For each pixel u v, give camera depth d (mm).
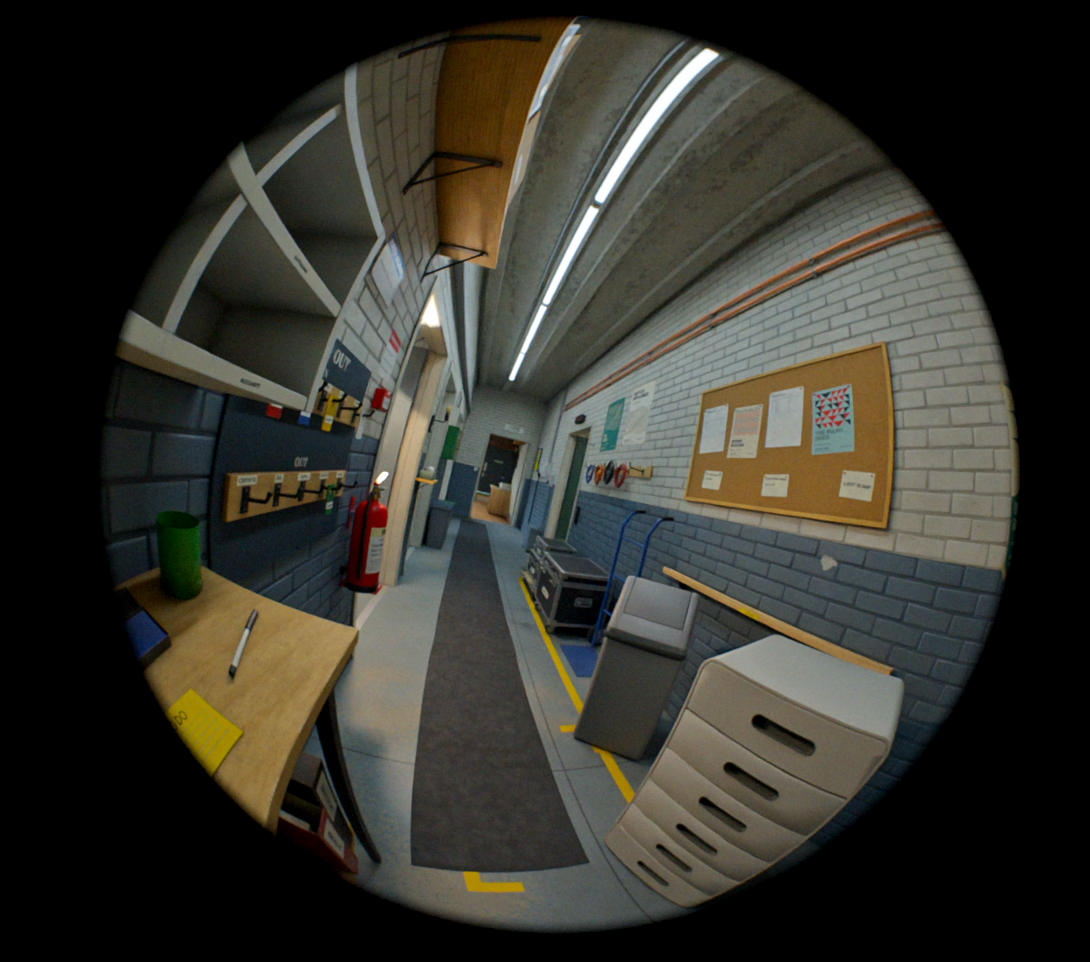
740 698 482
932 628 386
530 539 4923
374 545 1109
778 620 1038
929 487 541
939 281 347
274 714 144
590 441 3881
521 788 797
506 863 413
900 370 672
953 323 350
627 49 367
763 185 1057
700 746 504
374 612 1839
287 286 229
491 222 1028
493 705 1294
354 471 1105
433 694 1246
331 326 317
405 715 1037
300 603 737
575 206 1661
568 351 4367
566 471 4918
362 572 1079
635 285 2533
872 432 801
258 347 284
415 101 336
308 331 308
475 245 1192
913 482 613
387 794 578
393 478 2437
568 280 2694
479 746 986
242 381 183
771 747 369
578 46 391
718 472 1643
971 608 231
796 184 881
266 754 95
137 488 134
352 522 1174
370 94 189
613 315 3147
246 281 200
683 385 2179
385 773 674
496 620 2294
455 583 2842
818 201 919
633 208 1639
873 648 596
